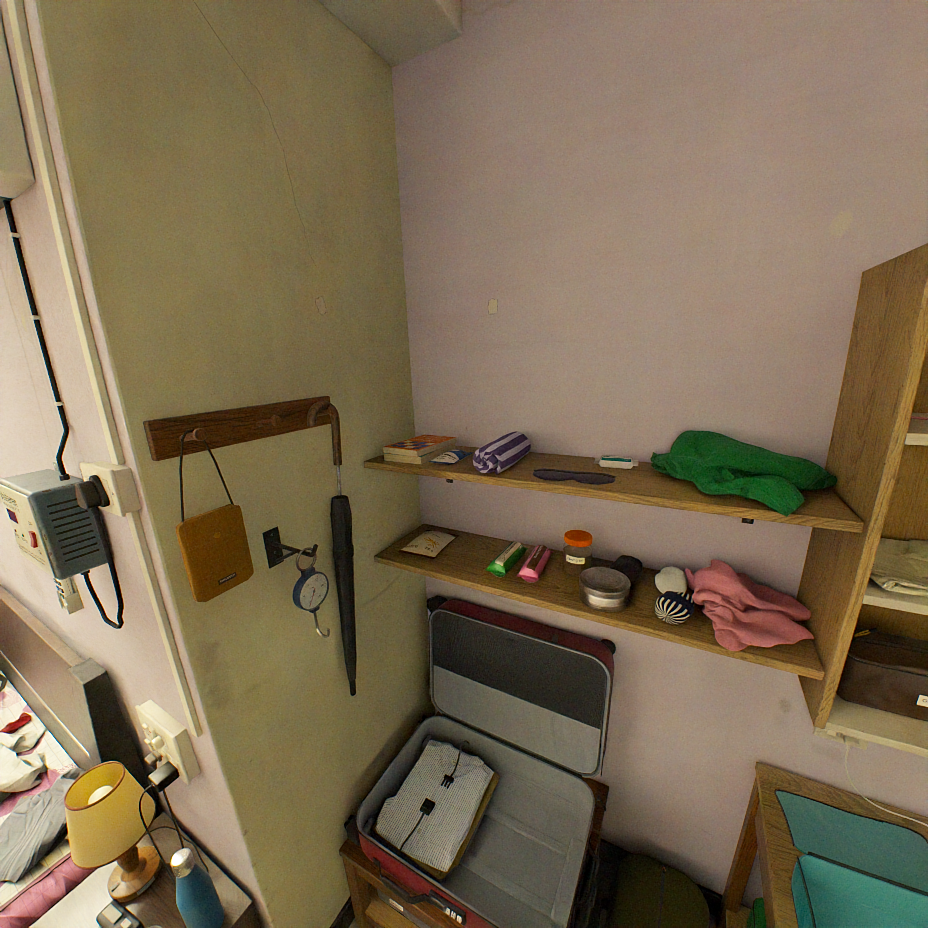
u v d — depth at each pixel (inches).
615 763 51.15
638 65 32.36
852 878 29.26
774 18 27.73
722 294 33.74
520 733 50.26
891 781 36.29
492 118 38.90
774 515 26.92
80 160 21.62
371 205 42.10
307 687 40.76
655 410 38.61
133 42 22.93
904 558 29.14
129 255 24.25
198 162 27.05
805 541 35.24
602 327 39.03
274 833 38.45
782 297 31.84
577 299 39.48
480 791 47.16
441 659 54.78
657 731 47.08
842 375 31.22
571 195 37.36
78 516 29.34
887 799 36.80
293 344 35.52
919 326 21.22
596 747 45.37
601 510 43.70
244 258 30.76
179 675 30.67
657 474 35.94
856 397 28.31
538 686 47.81
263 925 40.30
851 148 27.67
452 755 52.24
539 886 40.68
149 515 26.80
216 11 26.69
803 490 30.58
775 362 33.15
